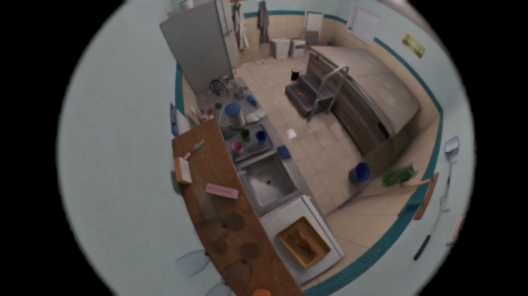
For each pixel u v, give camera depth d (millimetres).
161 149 403
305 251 528
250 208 407
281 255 532
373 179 1808
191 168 458
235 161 1059
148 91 379
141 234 158
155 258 150
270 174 1179
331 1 1438
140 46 273
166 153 431
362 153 1937
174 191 385
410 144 1663
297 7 1691
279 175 1174
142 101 329
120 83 192
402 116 1222
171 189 373
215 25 747
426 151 797
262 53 2831
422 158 799
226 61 1185
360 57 1721
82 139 63
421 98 1286
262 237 372
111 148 158
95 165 98
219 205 411
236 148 1092
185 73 1065
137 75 290
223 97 1331
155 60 455
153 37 394
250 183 1156
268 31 2253
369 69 1555
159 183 320
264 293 259
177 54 827
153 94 423
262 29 2131
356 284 271
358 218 978
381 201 932
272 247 358
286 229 573
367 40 1844
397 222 475
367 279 257
